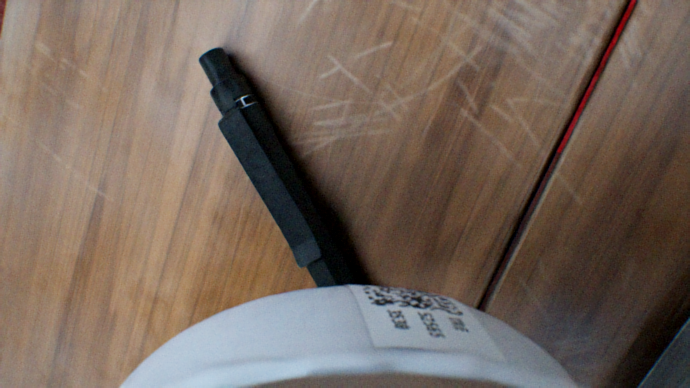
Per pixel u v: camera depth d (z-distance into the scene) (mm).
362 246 163
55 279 211
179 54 175
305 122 163
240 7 165
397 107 153
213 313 187
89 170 197
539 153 141
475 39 142
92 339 209
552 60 137
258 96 168
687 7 125
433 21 146
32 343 222
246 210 176
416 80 150
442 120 149
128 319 201
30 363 224
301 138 165
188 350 80
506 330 87
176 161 182
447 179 151
